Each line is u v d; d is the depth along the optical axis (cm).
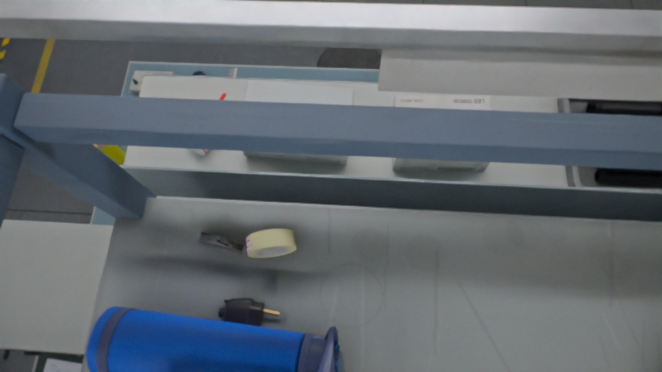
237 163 89.6
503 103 91.4
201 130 34.0
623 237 53.9
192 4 41.6
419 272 53.6
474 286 52.8
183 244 55.9
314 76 174.0
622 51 40.5
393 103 87.2
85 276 73.2
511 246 54.1
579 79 49.8
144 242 56.2
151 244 56.1
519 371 49.7
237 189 86.5
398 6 40.5
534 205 83.6
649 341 50.1
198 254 55.4
